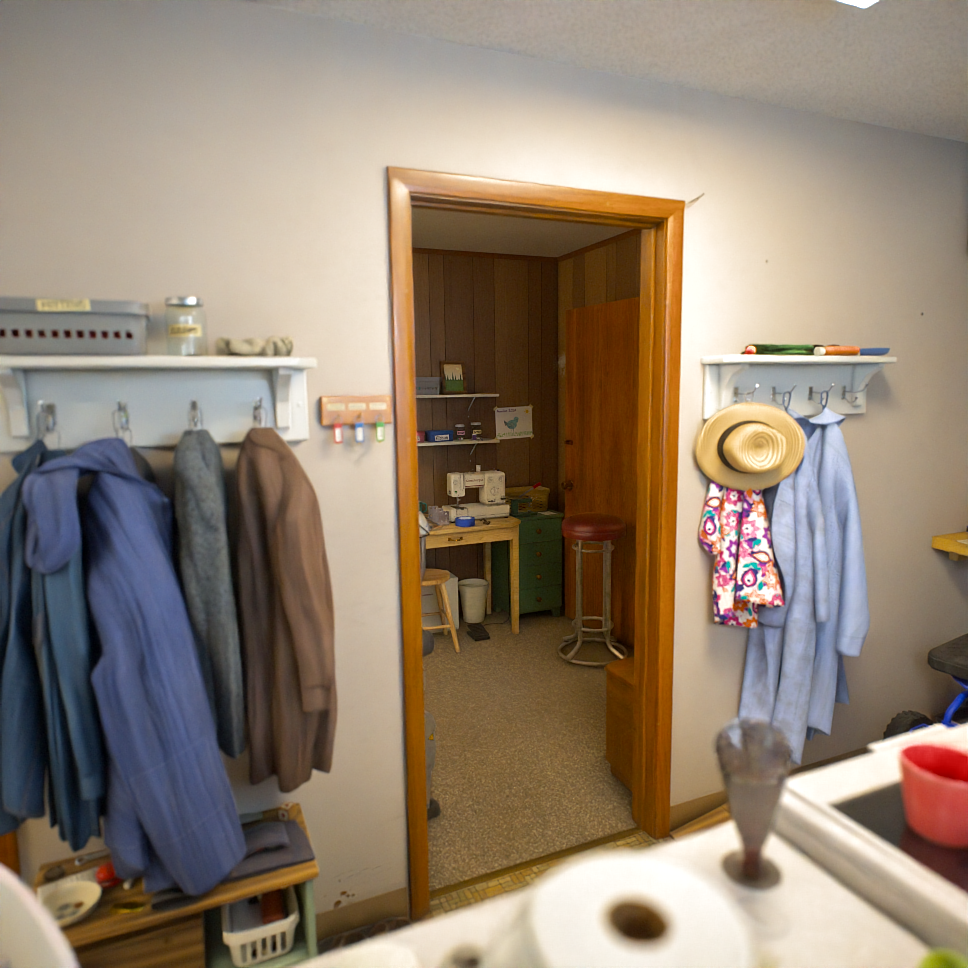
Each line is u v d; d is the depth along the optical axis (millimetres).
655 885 491
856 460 2561
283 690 1566
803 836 961
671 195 2108
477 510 4286
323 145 1696
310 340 1738
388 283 1799
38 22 1446
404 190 1774
